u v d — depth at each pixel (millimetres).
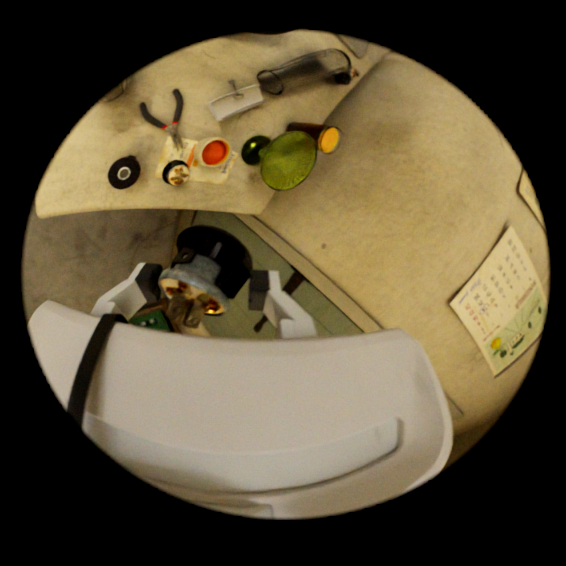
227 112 178
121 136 100
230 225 753
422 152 275
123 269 960
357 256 469
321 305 563
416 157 292
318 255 539
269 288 80
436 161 260
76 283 605
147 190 212
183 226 1066
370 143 356
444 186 272
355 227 456
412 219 355
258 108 210
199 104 142
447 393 299
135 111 83
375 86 243
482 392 198
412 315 393
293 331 63
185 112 142
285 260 615
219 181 316
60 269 438
